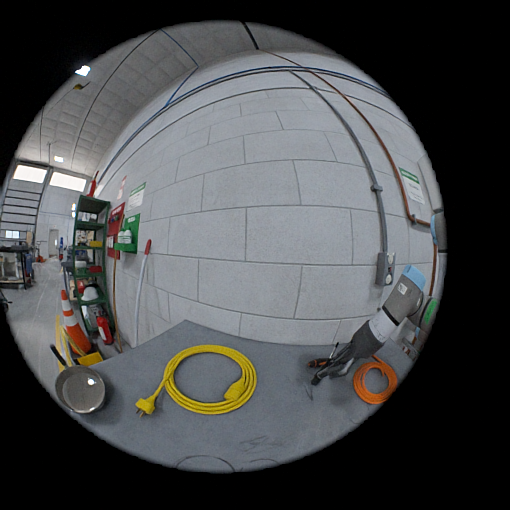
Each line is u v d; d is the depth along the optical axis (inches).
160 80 56.66
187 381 7.71
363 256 9.95
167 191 25.67
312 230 13.76
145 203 29.69
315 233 13.57
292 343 13.60
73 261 30.05
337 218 12.05
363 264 9.88
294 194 14.80
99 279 56.85
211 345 13.73
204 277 20.46
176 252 23.37
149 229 27.86
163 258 25.03
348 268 11.11
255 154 17.22
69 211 179.52
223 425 2.80
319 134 11.82
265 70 12.72
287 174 15.12
